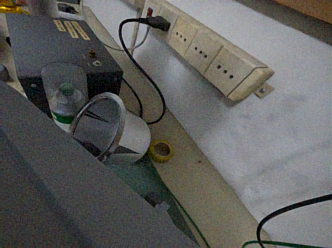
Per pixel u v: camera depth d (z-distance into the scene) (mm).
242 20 213
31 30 276
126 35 503
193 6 272
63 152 57
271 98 206
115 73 262
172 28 282
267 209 247
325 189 183
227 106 263
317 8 144
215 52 223
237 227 249
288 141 202
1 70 304
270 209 243
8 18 283
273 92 203
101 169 63
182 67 329
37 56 233
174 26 277
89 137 190
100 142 200
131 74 460
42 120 79
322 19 143
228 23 230
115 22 548
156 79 420
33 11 447
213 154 314
